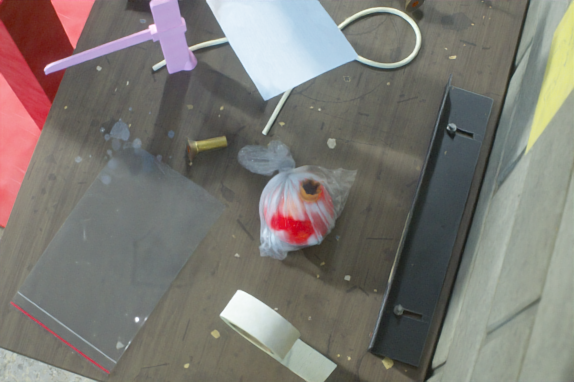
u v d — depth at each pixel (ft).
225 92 4.141
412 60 4.169
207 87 4.145
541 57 3.406
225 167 4.082
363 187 4.068
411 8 4.179
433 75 4.157
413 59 4.170
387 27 4.196
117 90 4.143
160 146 4.099
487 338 2.926
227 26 4.012
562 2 3.247
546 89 3.024
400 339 3.946
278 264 4.011
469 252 3.864
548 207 2.489
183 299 3.985
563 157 2.474
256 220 4.043
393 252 4.020
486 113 4.116
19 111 6.839
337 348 3.951
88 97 4.138
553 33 3.267
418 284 3.985
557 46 3.035
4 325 3.964
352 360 3.942
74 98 4.137
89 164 4.085
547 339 2.063
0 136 6.806
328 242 4.027
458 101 4.125
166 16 3.626
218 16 4.039
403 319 3.960
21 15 4.883
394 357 3.933
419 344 3.942
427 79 4.154
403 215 4.048
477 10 4.214
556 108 2.737
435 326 3.967
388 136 4.108
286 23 3.760
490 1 4.222
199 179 4.073
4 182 6.746
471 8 4.215
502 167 3.624
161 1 3.513
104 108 4.129
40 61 5.403
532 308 2.397
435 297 3.976
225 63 4.165
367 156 4.092
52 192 4.064
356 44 4.181
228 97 4.137
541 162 2.794
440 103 4.135
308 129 4.112
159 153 4.093
